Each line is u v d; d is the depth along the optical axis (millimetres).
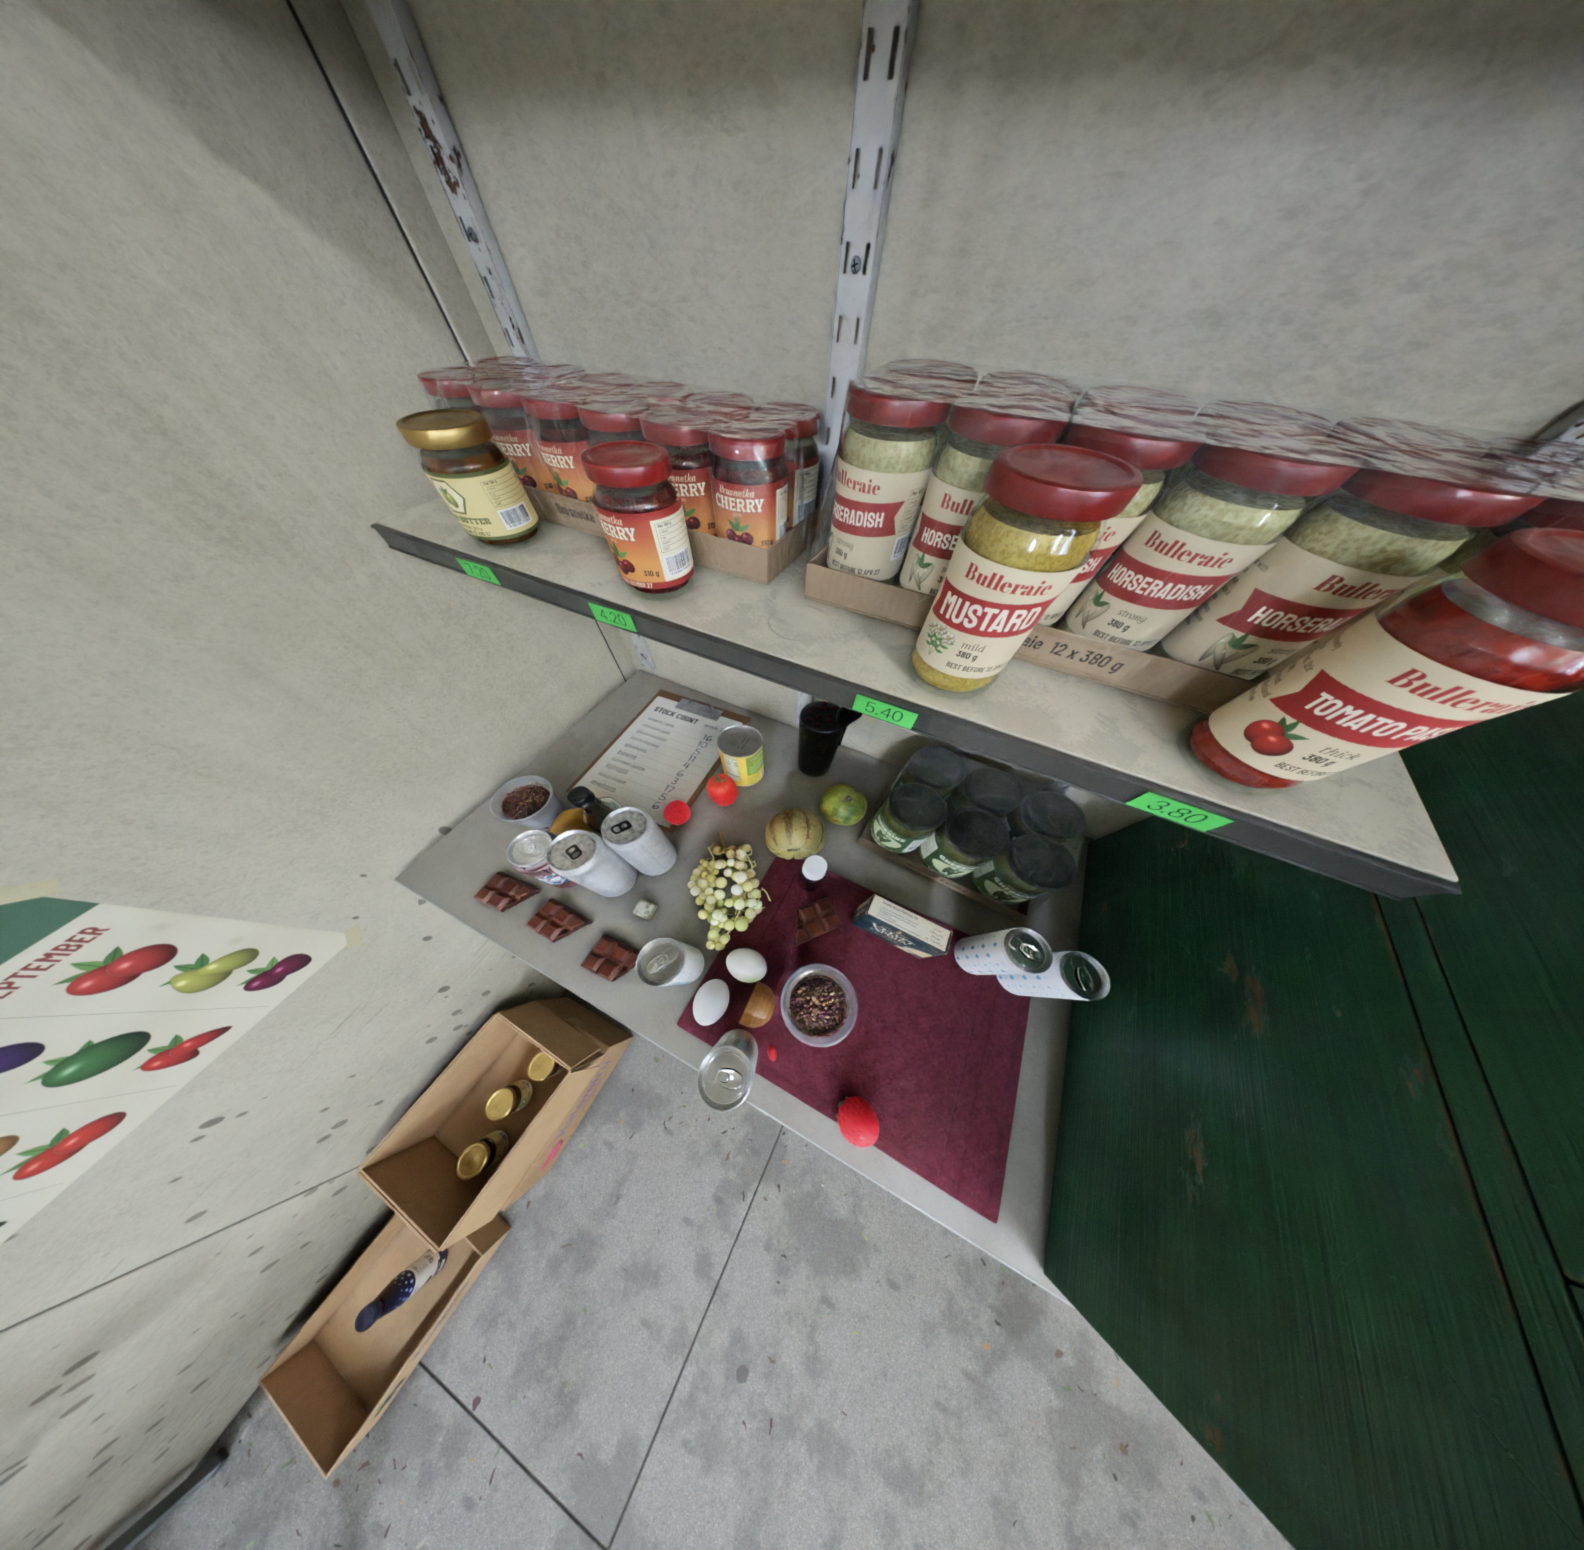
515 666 601
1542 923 209
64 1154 403
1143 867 491
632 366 370
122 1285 507
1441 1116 209
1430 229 180
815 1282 922
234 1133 544
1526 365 194
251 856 428
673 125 248
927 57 197
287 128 271
